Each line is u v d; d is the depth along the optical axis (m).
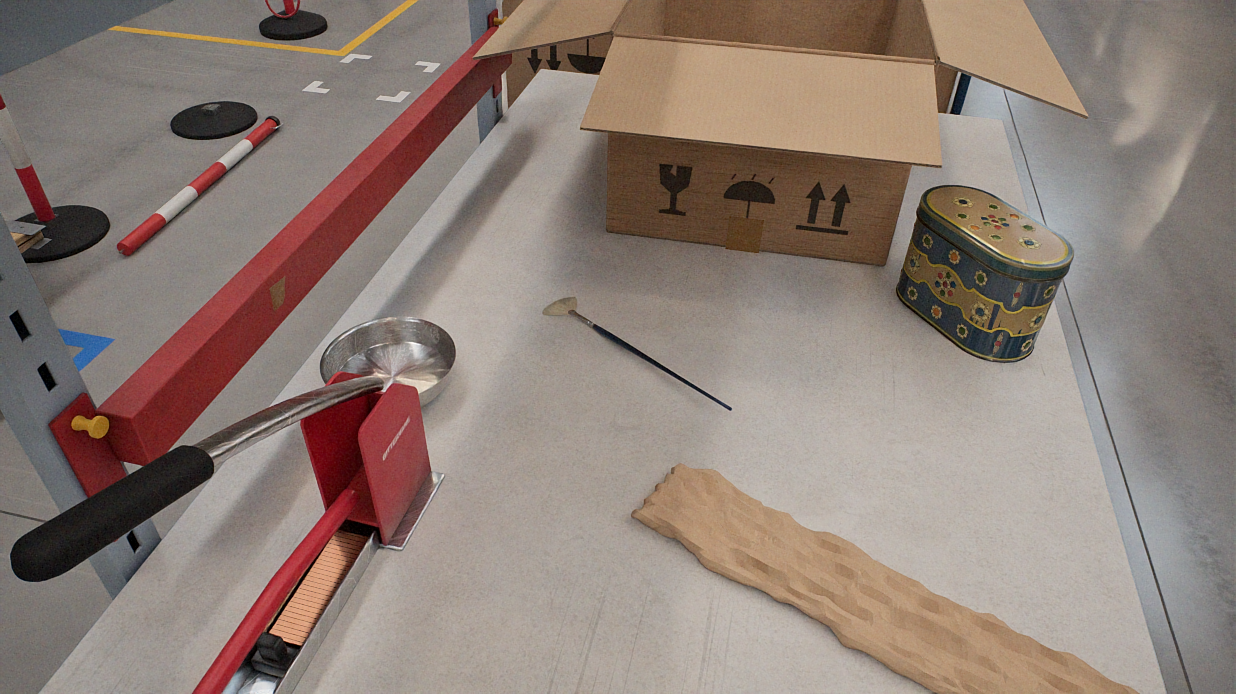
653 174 1.175
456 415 0.949
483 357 1.027
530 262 1.189
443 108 1.207
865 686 0.708
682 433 0.933
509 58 1.444
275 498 0.851
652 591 0.775
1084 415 0.968
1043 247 0.980
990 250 0.976
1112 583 0.792
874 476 0.890
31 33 0.460
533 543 0.814
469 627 0.743
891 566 0.802
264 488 0.861
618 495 0.863
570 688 0.701
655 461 0.900
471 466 0.890
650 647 0.732
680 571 0.793
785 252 1.211
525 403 0.966
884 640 0.722
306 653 0.703
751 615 0.758
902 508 0.857
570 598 0.768
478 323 1.079
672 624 0.749
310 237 0.916
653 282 1.157
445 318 1.086
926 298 1.088
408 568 0.790
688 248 1.225
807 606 0.750
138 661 0.712
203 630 0.736
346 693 0.694
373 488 0.754
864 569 0.768
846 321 1.097
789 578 0.761
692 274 1.174
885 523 0.842
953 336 1.063
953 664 0.705
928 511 0.855
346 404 0.790
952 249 1.026
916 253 1.083
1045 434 0.943
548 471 0.886
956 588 0.784
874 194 1.129
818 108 0.958
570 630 0.743
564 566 0.795
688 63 1.024
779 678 0.712
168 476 0.516
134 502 0.489
